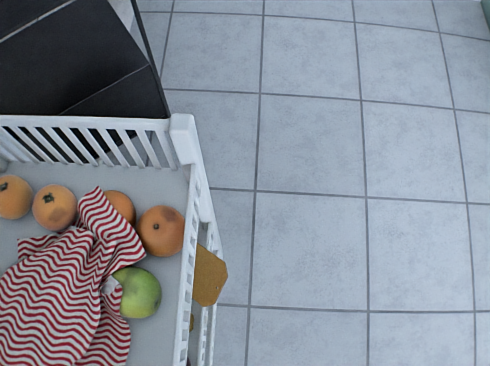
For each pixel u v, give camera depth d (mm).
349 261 1128
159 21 1397
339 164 1220
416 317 1075
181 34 1377
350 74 1322
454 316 1073
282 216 1170
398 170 1213
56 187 484
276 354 1051
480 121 1269
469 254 1128
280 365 1041
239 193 1193
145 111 1186
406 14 1411
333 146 1239
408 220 1164
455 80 1319
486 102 1293
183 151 437
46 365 404
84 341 419
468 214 1167
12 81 1008
